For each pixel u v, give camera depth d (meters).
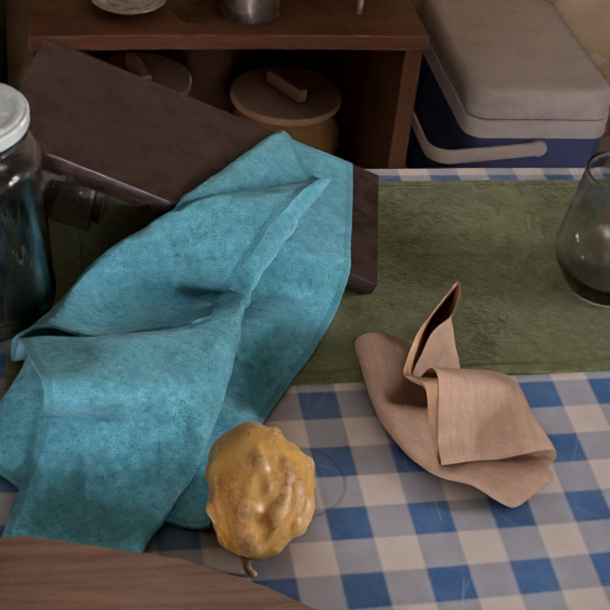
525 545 0.746
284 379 0.834
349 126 2.345
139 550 0.707
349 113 2.342
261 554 0.699
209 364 0.788
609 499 0.781
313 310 0.886
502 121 2.089
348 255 0.904
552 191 1.043
